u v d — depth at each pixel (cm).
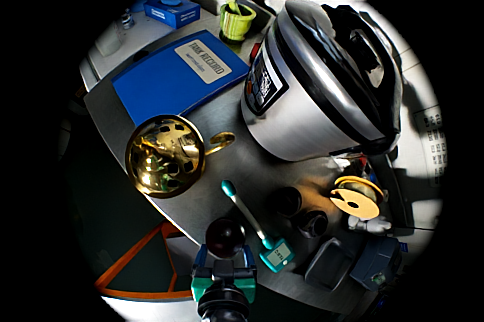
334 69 8.4
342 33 10.1
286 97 13.7
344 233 36.0
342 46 9.0
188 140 14.0
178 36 27.6
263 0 27.2
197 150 14.8
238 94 30.6
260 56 14.9
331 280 32.4
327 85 9.4
